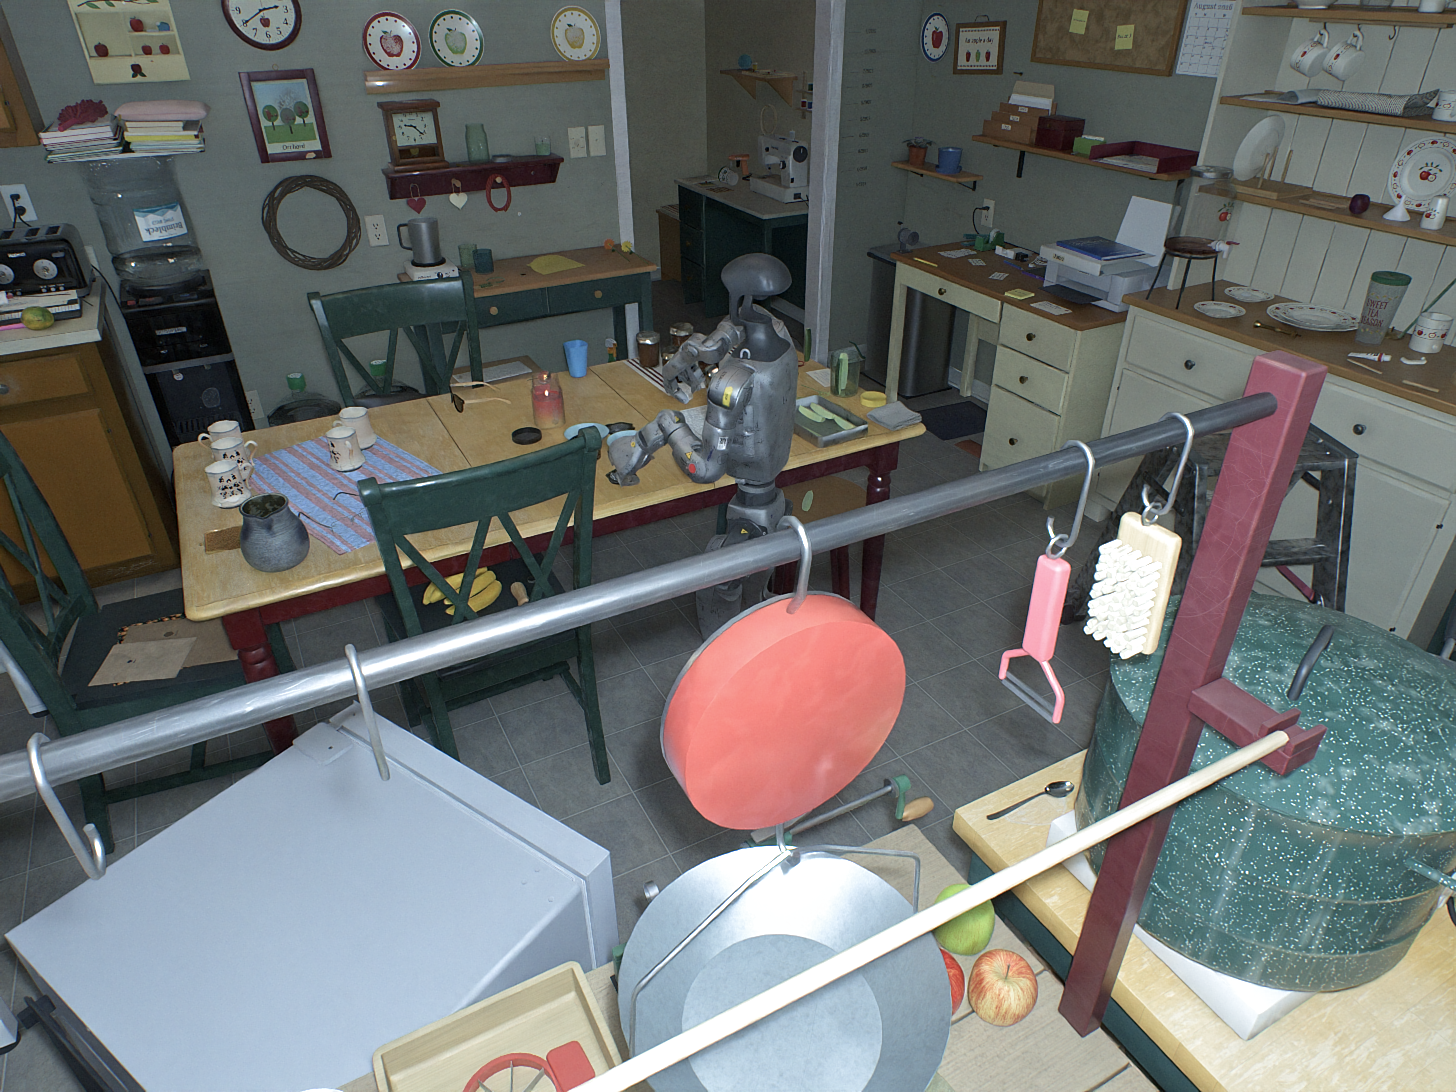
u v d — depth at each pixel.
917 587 3.235
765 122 5.418
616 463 2.140
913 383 4.583
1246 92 2.957
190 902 1.313
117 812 2.403
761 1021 0.742
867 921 0.785
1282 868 0.869
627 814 2.386
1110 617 0.709
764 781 0.577
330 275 3.644
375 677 0.420
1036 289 3.612
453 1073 1.018
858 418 2.513
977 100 4.145
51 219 3.158
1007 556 3.398
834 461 2.539
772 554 0.501
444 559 2.119
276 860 1.374
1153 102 3.403
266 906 1.307
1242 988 0.973
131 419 3.149
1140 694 0.961
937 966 0.725
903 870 1.258
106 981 1.212
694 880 0.797
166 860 1.375
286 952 1.246
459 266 3.833
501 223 3.857
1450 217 2.631
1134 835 0.902
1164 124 3.387
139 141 2.926
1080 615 3.030
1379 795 0.834
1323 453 2.403
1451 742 0.880
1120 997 1.063
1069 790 1.289
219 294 3.496
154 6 2.951
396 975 1.217
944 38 4.204
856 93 4.337
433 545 2.042
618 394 2.749
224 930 1.275
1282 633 1.006
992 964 1.067
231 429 2.332
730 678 0.518
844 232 4.657
